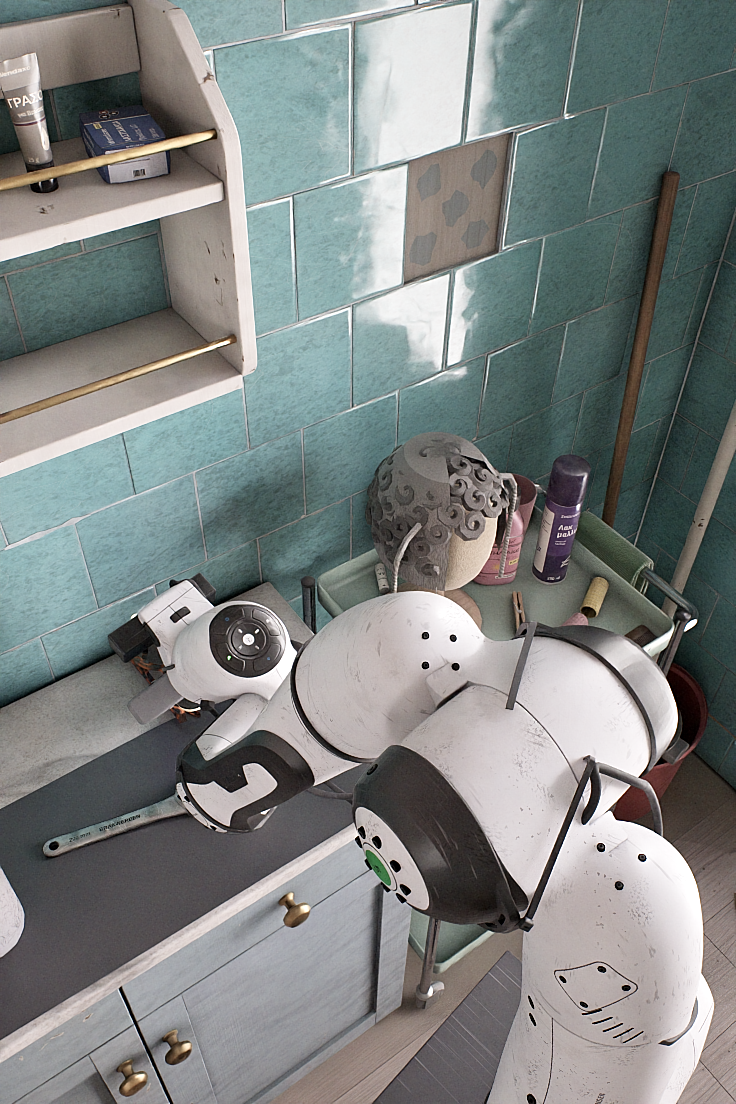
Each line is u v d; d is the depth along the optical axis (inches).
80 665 48.17
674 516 73.32
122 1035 41.79
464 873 20.11
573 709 21.72
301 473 49.26
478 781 20.58
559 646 23.41
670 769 73.04
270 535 50.78
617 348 59.54
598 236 51.89
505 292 50.16
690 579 74.66
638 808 76.55
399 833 20.29
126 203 28.95
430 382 50.95
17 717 45.63
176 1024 44.54
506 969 44.26
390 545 45.56
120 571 45.89
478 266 47.77
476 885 20.26
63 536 42.50
